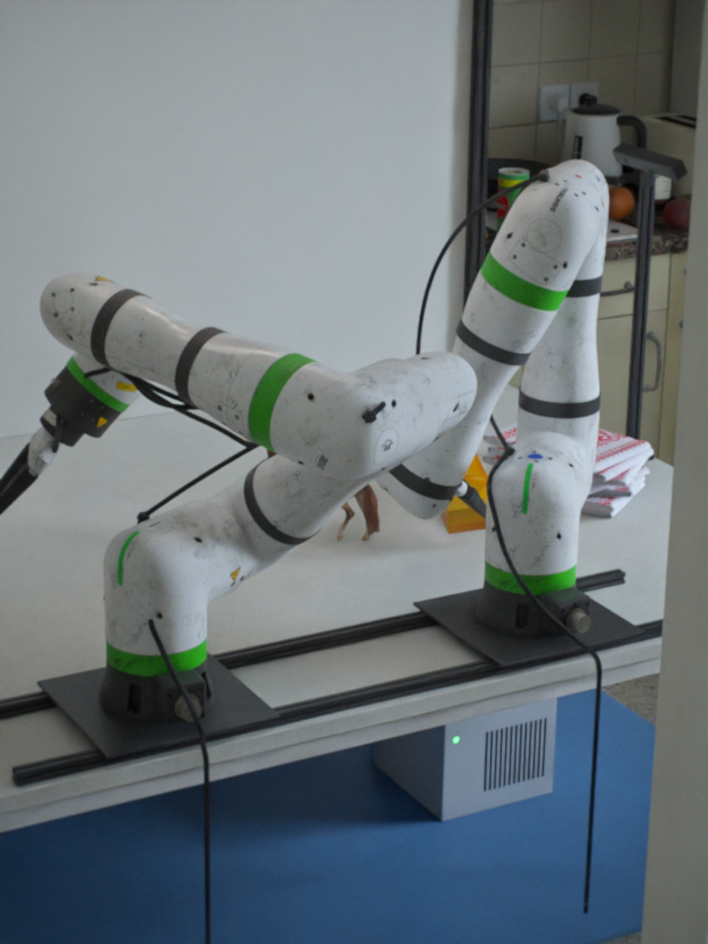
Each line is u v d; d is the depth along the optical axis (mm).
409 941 3388
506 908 3484
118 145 3969
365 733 3014
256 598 3349
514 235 3000
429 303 4410
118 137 3964
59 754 2853
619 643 3199
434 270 3217
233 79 4043
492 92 5290
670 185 5107
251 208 4143
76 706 2927
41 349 4017
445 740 3694
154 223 4052
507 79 5301
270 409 2617
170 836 3682
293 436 2604
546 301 3026
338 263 4275
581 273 3190
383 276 4336
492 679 3091
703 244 1022
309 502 2888
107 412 2940
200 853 3630
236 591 3373
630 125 5196
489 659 3106
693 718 1068
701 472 1051
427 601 3283
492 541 3160
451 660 3148
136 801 3794
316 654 3160
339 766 3930
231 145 4082
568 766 3945
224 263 4151
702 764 1067
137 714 2881
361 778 3888
